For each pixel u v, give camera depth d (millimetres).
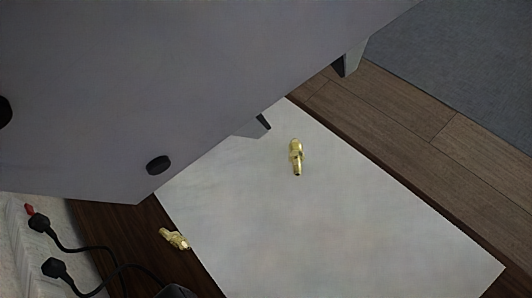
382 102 1233
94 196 81
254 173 578
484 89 1115
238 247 524
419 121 1149
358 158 530
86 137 61
